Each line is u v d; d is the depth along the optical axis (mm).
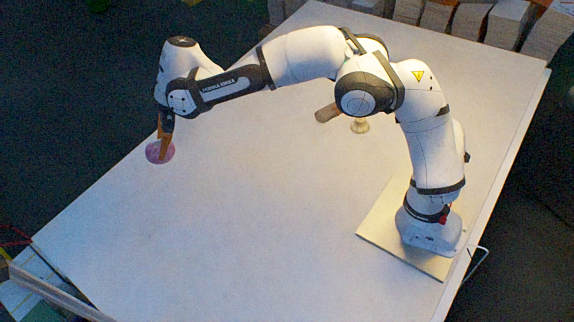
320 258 1149
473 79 1581
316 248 1171
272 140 1487
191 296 1118
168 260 1203
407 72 724
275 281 1118
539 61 1607
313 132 1490
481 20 2162
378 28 1902
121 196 1393
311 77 762
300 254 1164
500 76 1574
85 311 718
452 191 816
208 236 1242
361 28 1919
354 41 734
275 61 747
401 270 1096
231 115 1609
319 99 1610
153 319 1086
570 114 1675
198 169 1435
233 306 1085
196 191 1368
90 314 734
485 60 1651
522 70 1583
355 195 1279
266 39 1953
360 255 1140
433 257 1093
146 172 1455
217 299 1103
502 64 1621
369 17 1976
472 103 1493
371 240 1150
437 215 1032
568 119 1694
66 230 1323
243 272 1148
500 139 1361
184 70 876
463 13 2205
